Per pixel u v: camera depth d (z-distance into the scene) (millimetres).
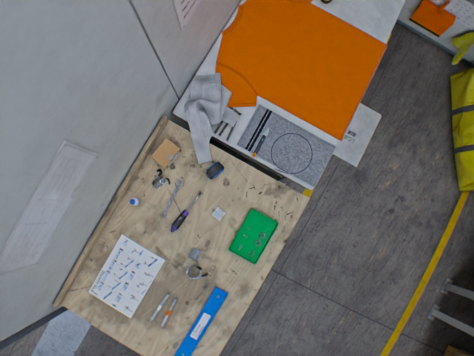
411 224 2578
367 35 1993
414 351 2393
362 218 2588
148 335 1642
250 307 2468
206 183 1785
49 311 1631
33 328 1519
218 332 1649
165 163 1747
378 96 2760
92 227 1650
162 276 1699
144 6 1072
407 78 2789
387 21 2016
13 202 917
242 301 1679
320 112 1911
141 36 1158
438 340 2406
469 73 2526
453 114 2662
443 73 2799
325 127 1895
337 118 1905
